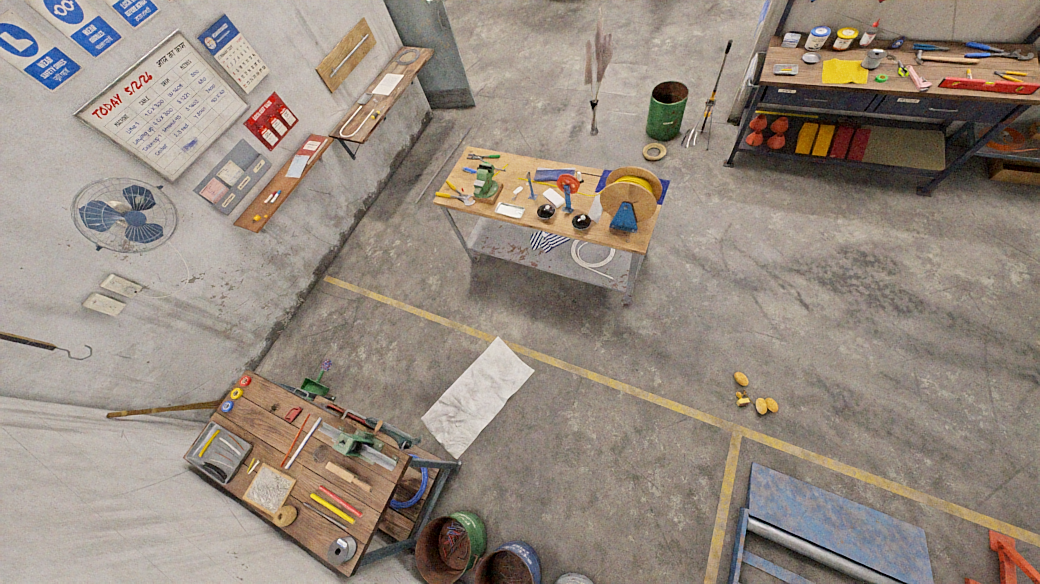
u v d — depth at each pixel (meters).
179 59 2.300
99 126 2.079
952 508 2.090
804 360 2.569
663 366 2.725
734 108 3.536
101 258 2.246
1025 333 2.406
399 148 4.217
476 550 2.203
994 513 2.051
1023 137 2.738
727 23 4.357
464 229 3.675
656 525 2.301
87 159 2.082
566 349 2.920
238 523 1.846
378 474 1.925
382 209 4.017
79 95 1.991
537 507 2.463
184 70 2.336
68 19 1.890
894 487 2.176
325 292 3.637
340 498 1.897
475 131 4.320
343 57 3.268
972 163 3.000
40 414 2.034
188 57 2.336
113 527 1.437
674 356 2.743
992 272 2.606
